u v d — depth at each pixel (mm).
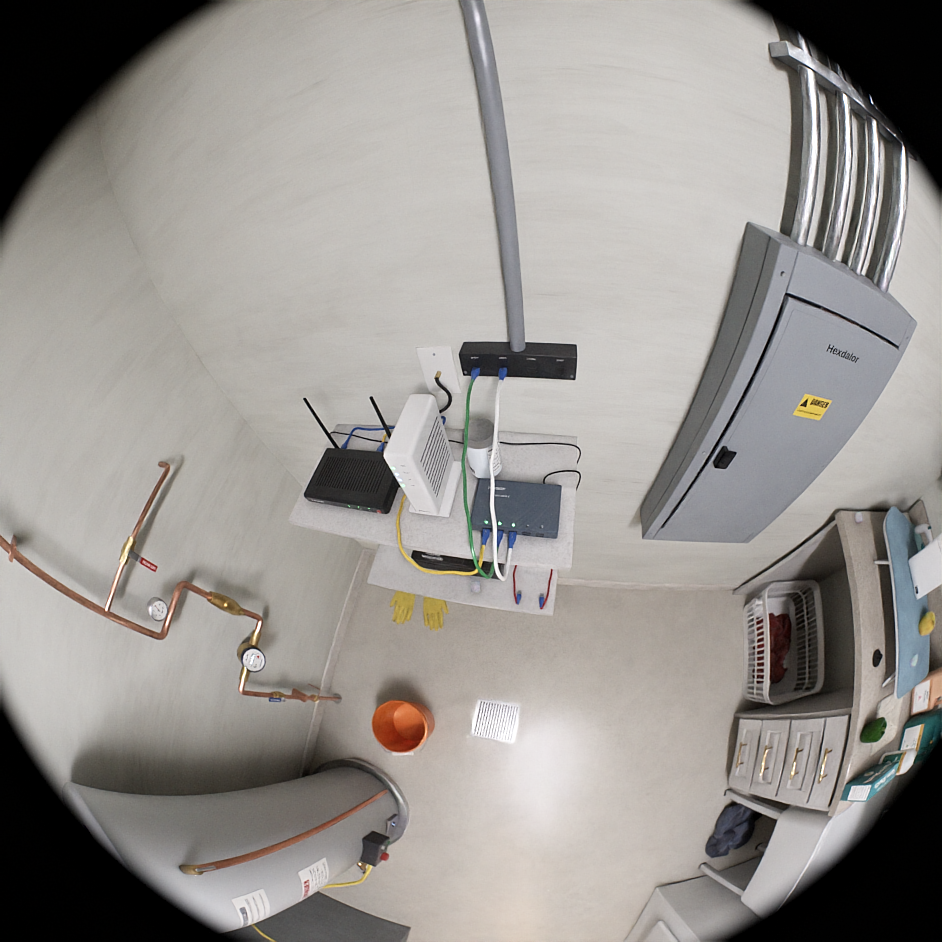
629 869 573
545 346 533
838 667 736
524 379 620
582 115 233
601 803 886
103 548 426
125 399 490
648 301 431
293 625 1180
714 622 1308
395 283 494
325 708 1302
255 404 850
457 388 665
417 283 490
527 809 927
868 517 594
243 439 936
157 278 475
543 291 465
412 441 502
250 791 521
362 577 1746
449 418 754
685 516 700
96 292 320
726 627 1273
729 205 264
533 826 862
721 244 316
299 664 1186
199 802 301
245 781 672
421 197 366
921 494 440
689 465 569
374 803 841
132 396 511
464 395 686
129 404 505
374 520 657
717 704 1050
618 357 531
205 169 281
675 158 243
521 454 707
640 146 247
